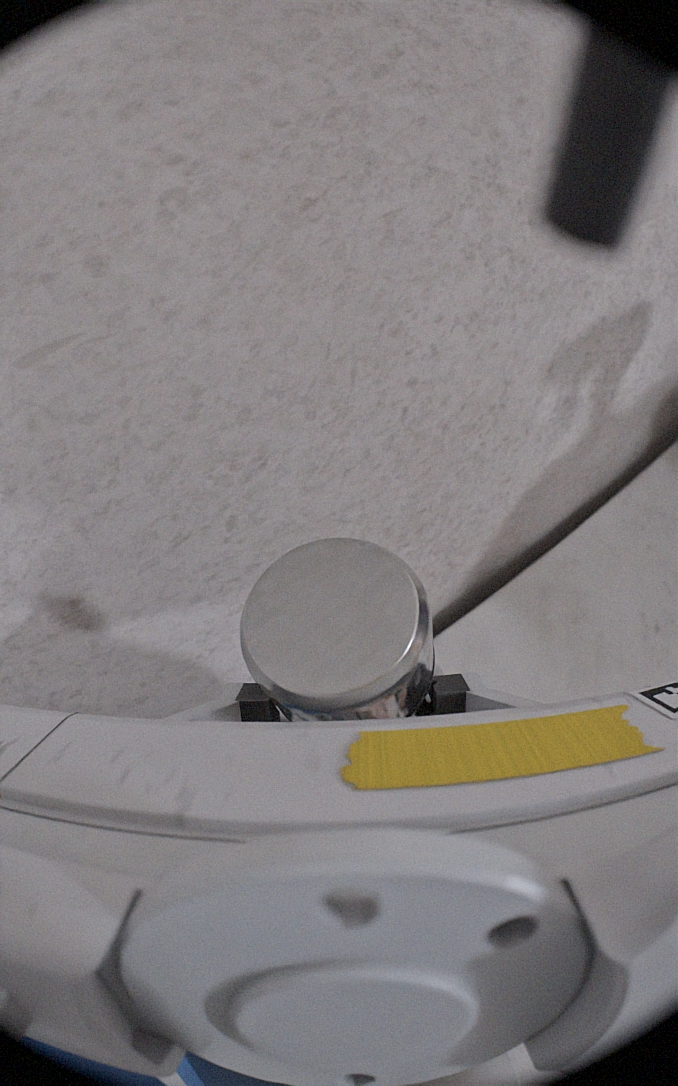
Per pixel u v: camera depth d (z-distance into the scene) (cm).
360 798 7.6
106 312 13.9
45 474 16.3
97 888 5.1
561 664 35.4
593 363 30.0
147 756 8.9
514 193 17.9
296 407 20.5
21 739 9.2
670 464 42.7
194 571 23.6
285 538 25.5
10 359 13.0
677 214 23.9
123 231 12.4
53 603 20.1
